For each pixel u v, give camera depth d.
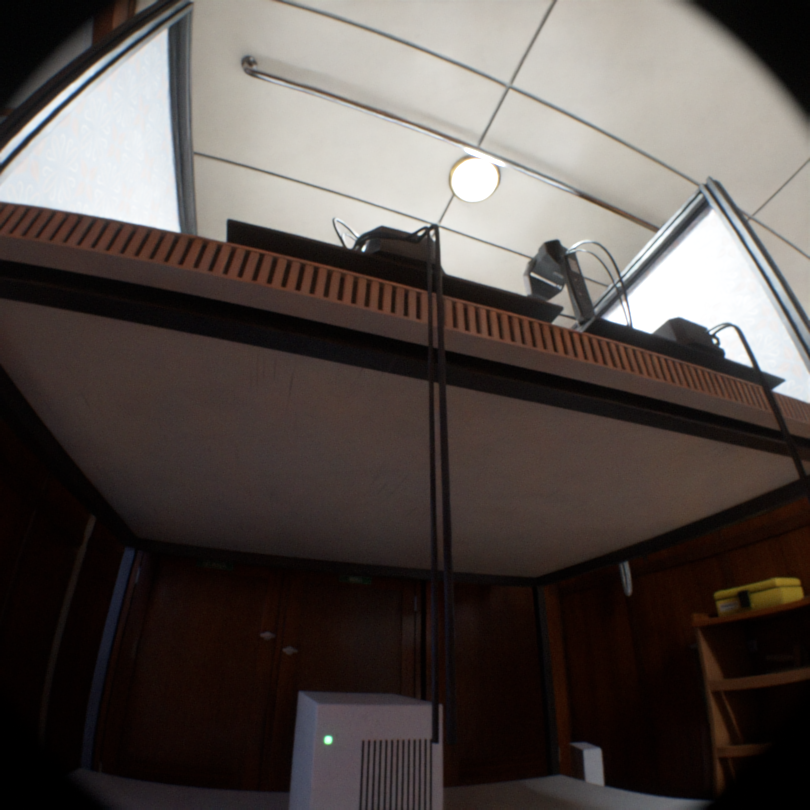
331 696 0.840
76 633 1.496
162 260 0.349
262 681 1.290
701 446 0.649
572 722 1.963
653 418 0.517
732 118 1.226
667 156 1.372
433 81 1.221
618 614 1.885
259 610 1.396
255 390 0.541
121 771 1.035
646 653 1.692
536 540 1.122
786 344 0.867
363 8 1.053
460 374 0.449
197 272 0.353
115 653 1.183
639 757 1.566
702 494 0.830
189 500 0.915
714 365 0.581
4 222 0.321
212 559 1.289
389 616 1.529
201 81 1.209
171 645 1.255
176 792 0.901
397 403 0.560
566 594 2.240
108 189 0.757
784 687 1.131
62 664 1.426
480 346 0.428
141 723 1.122
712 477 0.755
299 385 0.529
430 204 1.588
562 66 1.163
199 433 0.645
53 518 1.343
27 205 0.332
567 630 2.169
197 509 0.967
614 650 1.854
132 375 0.517
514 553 1.248
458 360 0.448
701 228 1.140
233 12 1.047
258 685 1.280
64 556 1.484
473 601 1.662
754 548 1.376
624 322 1.408
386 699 0.822
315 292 0.382
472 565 1.398
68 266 0.343
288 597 1.442
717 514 0.931
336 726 0.671
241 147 1.401
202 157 1.427
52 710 1.332
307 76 1.211
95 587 1.599
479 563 1.371
